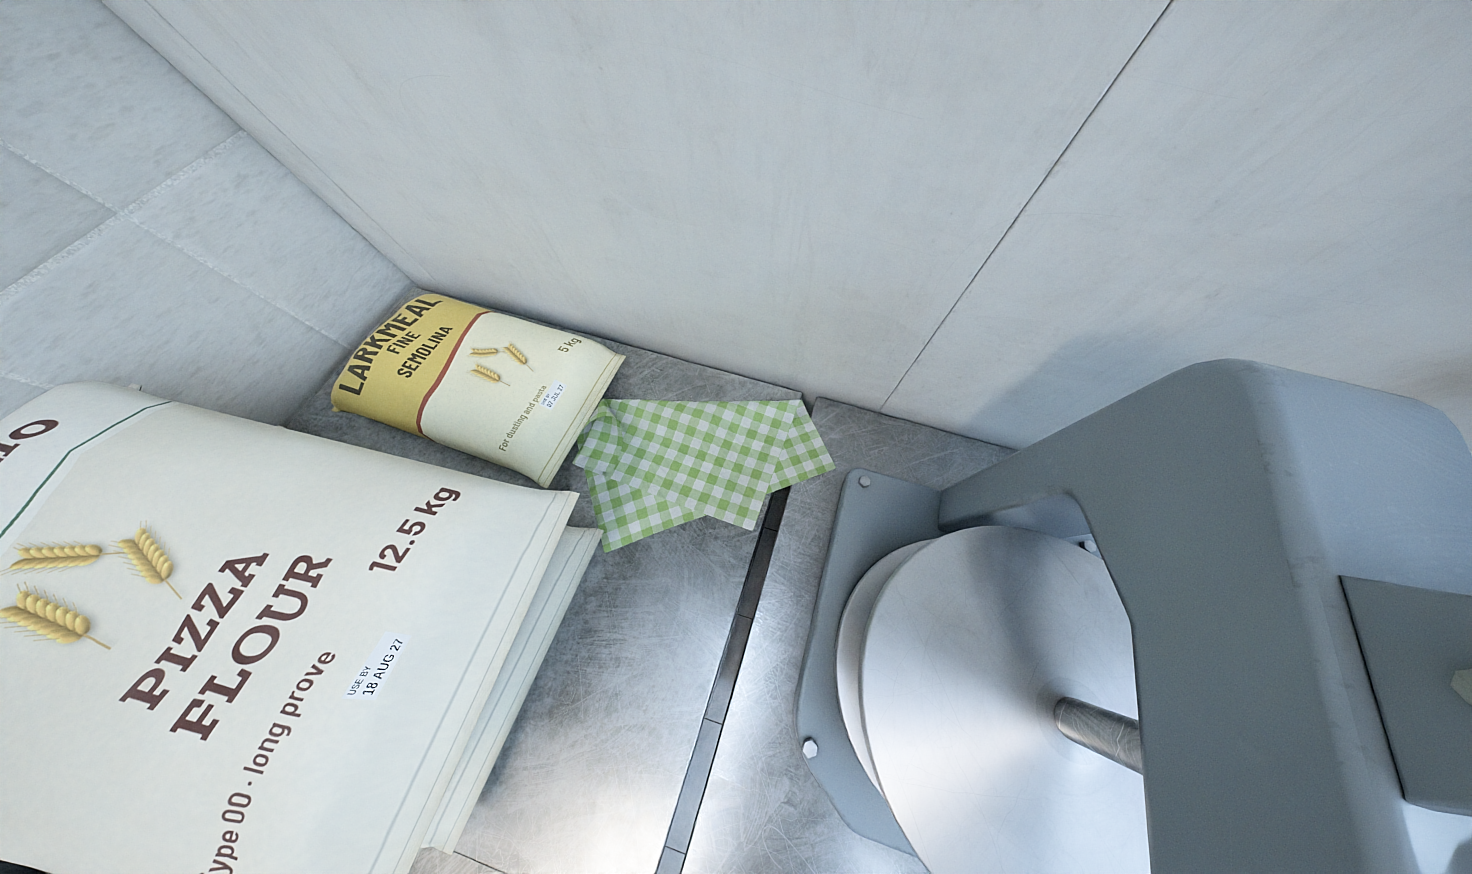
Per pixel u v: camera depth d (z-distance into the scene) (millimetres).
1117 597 340
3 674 253
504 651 341
